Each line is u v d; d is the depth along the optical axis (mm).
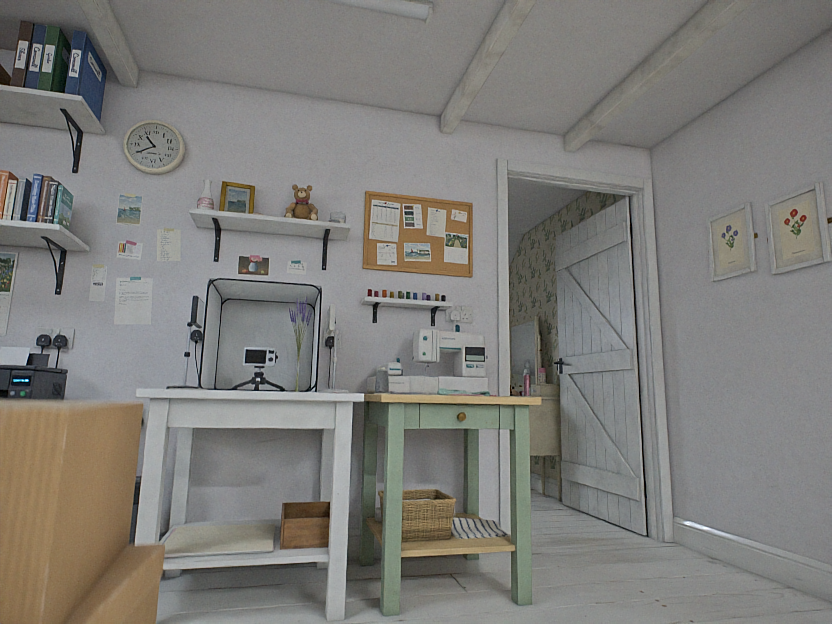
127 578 468
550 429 3822
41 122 2269
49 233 2017
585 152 3000
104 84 2395
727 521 2424
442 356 2593
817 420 2045
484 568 2240
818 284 2073
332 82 2519
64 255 2245
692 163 2775
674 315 2838
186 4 2033
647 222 3007
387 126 2722
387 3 1955
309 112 2629
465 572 2183
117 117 2396
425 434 2508
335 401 1811
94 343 2223
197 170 2446
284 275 2466
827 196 2059
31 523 331
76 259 2259
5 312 2157
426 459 2490
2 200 1988
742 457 2366
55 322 2200
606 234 3291
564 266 3774
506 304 2705
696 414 2645
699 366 2644
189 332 2037
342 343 2482
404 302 2475
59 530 346
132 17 2110
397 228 2632
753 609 1850
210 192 2328
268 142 2552
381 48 2266
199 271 2375
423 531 1923
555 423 3839
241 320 2340
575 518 3234
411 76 2459
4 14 2108
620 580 2124
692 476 2646
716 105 2639
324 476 2255
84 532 404
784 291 2214
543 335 4277
